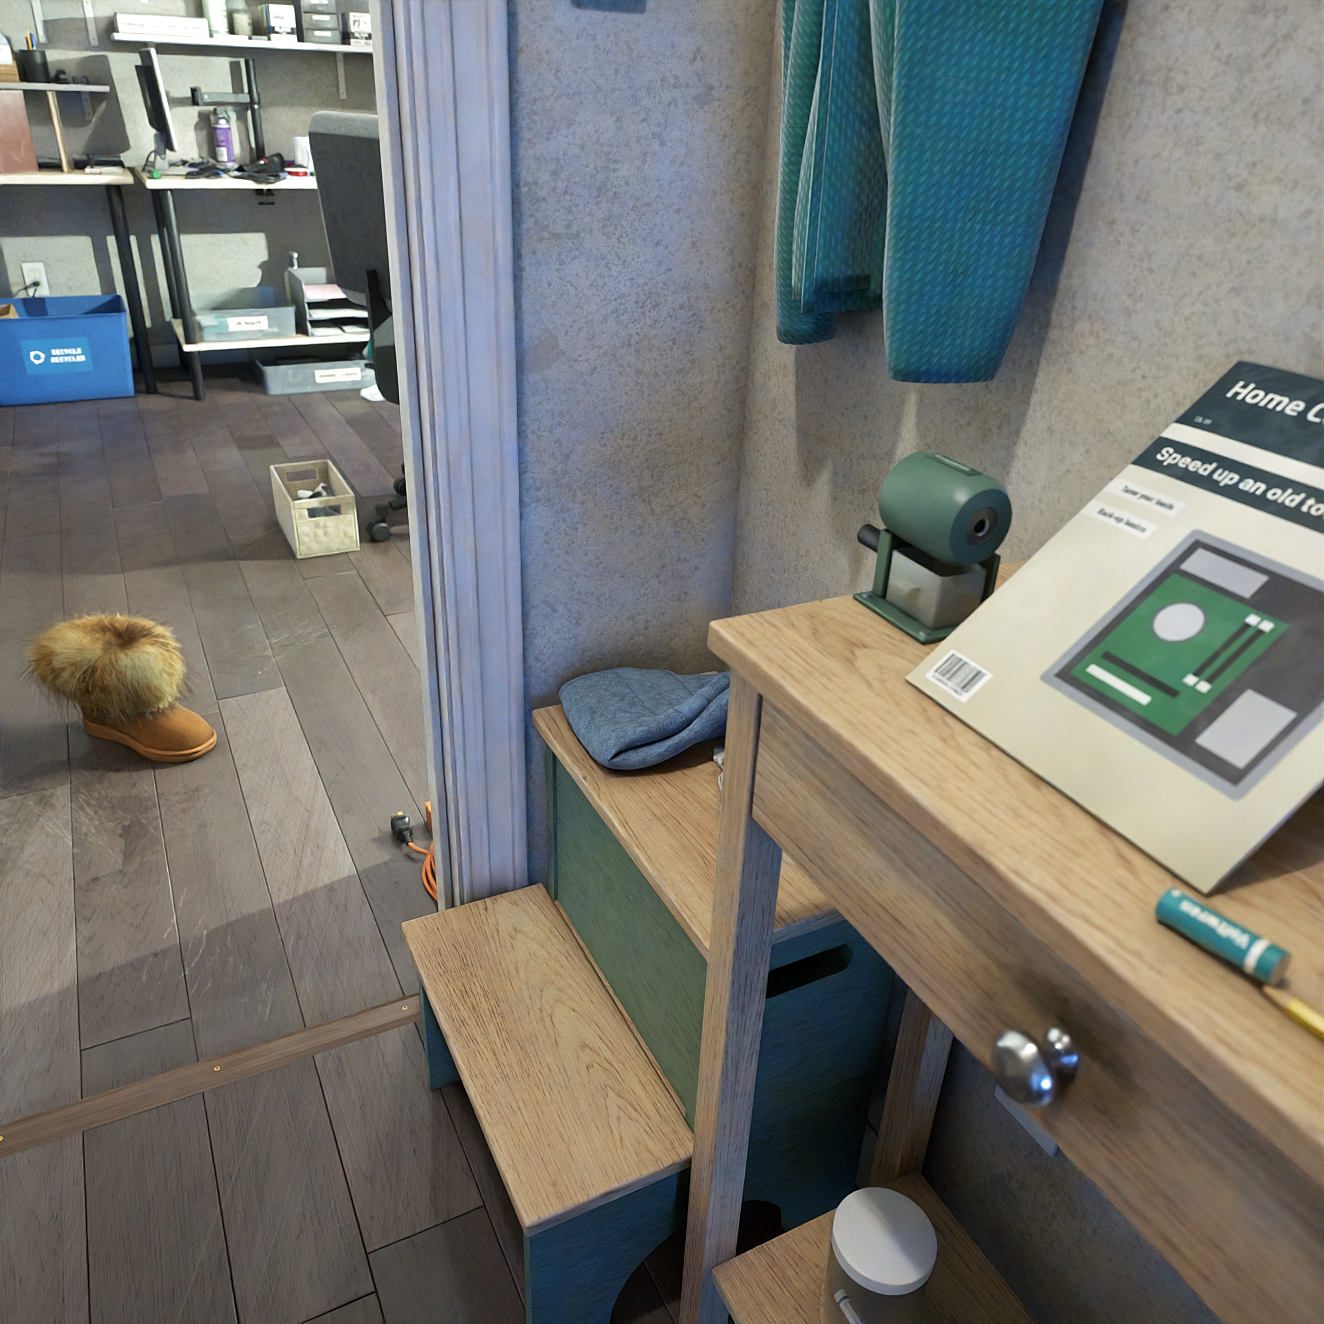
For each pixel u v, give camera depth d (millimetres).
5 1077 1277
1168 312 664
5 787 1782
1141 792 498
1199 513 575
